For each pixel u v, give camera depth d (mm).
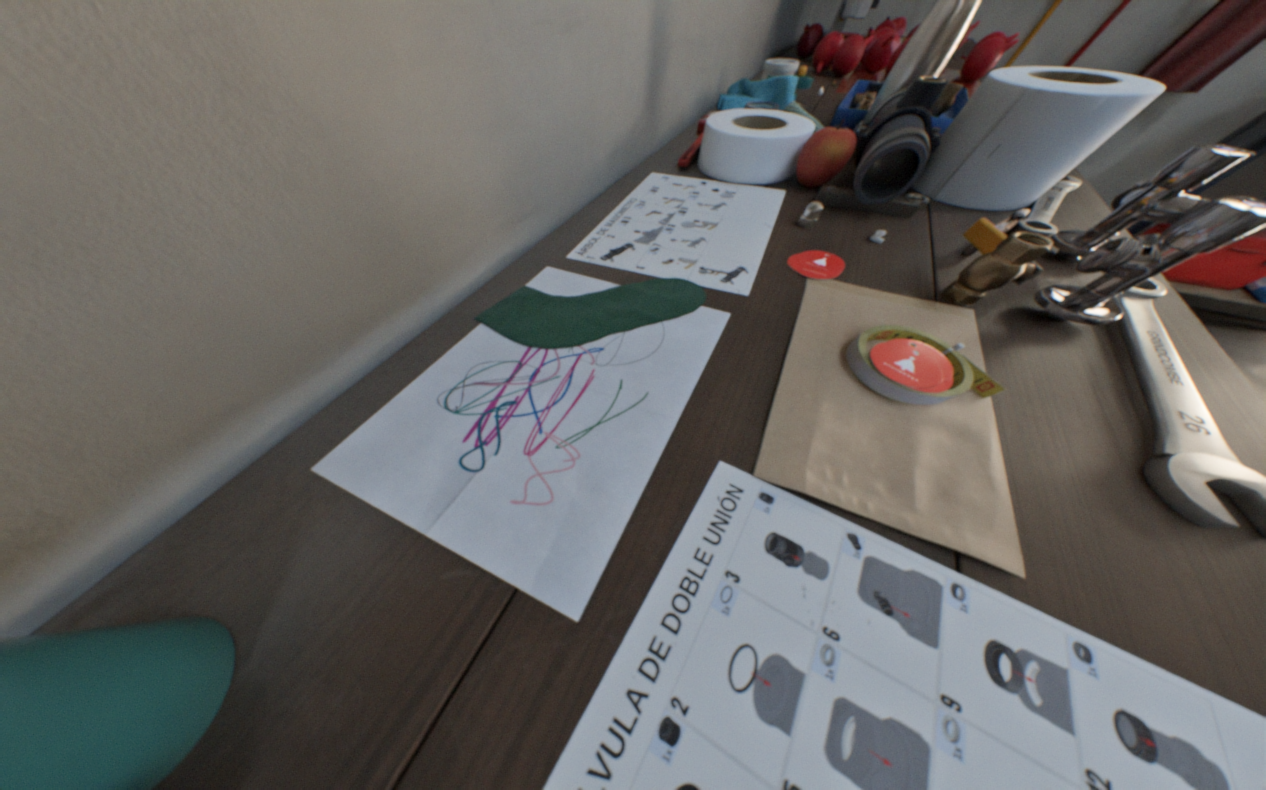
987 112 323
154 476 169
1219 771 114
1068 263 302
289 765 118
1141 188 268
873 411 204
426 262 255
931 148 360
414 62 192
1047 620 140
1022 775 114
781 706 125
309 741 121
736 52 677
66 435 139
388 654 136
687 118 596
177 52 124
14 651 94
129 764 103
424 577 153
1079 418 201
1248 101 1051
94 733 96
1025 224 320
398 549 161
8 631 148
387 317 245
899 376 198
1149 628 138
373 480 182
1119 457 185
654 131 502
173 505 181
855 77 783
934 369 202
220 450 189
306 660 135
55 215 117
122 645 111
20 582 145
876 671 131
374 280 225
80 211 121
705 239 336
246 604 148
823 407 202
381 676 132
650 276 298
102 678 102
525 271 306
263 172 158
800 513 168
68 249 122
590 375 226
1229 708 123
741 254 318
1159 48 1038
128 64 117
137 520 171
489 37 224
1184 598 145
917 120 335
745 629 139
